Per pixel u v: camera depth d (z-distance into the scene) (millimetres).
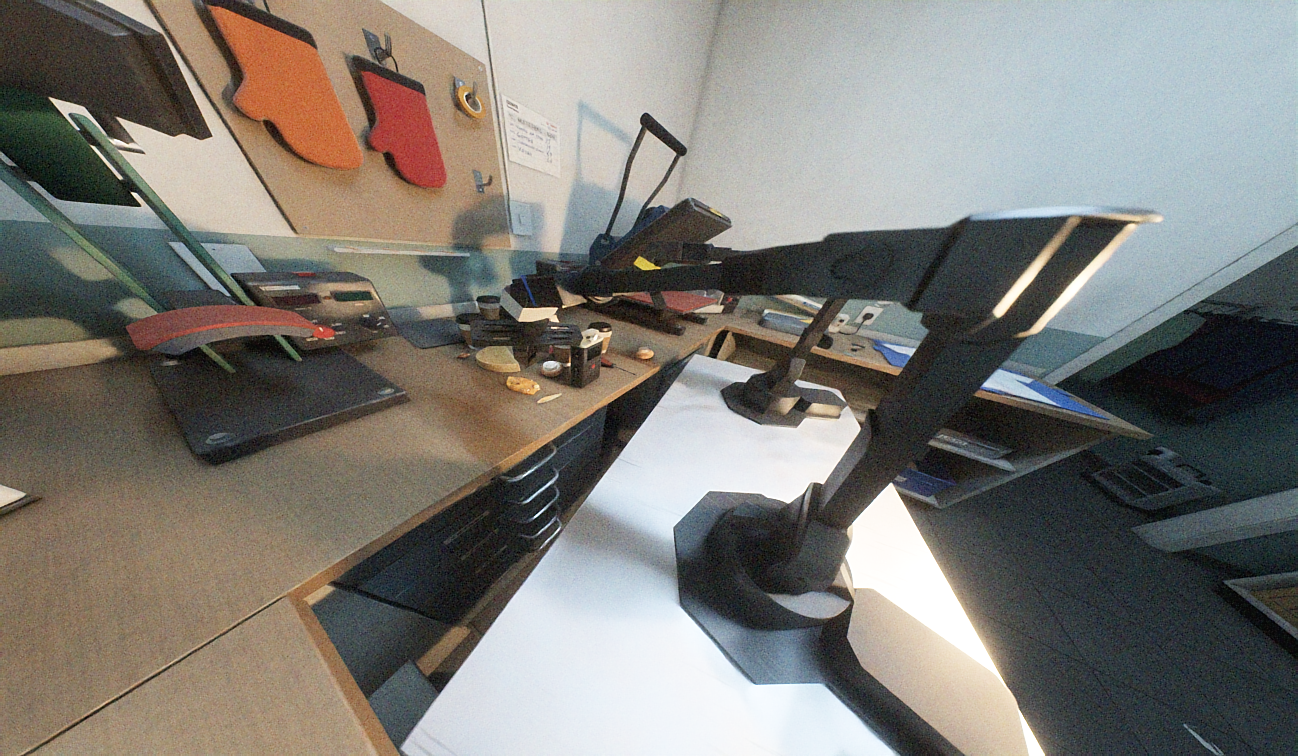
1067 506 1436
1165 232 855
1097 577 1080
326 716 165
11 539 219
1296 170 720
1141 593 1043
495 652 219
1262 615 989
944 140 971
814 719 211
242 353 456
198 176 415
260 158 441
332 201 523
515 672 211
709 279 167
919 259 96
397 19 478
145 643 181
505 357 577
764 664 230
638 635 241
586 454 708
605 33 778
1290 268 1574
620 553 301
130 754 146
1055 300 94
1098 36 756
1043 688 745
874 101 1003
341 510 274
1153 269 898
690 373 760
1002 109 884
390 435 371
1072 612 942
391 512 279
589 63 784
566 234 1027
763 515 297
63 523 233
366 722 169
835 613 222
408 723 366
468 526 434
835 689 223
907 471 1215
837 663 231
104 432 315
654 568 292
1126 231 82
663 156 1244
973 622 870
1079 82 801
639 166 1154
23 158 250
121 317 422
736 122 1223
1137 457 1695
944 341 114
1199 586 1107
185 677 171
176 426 336
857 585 306
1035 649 826
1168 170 803
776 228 1354
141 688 165
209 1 340
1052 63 806
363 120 504
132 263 408
